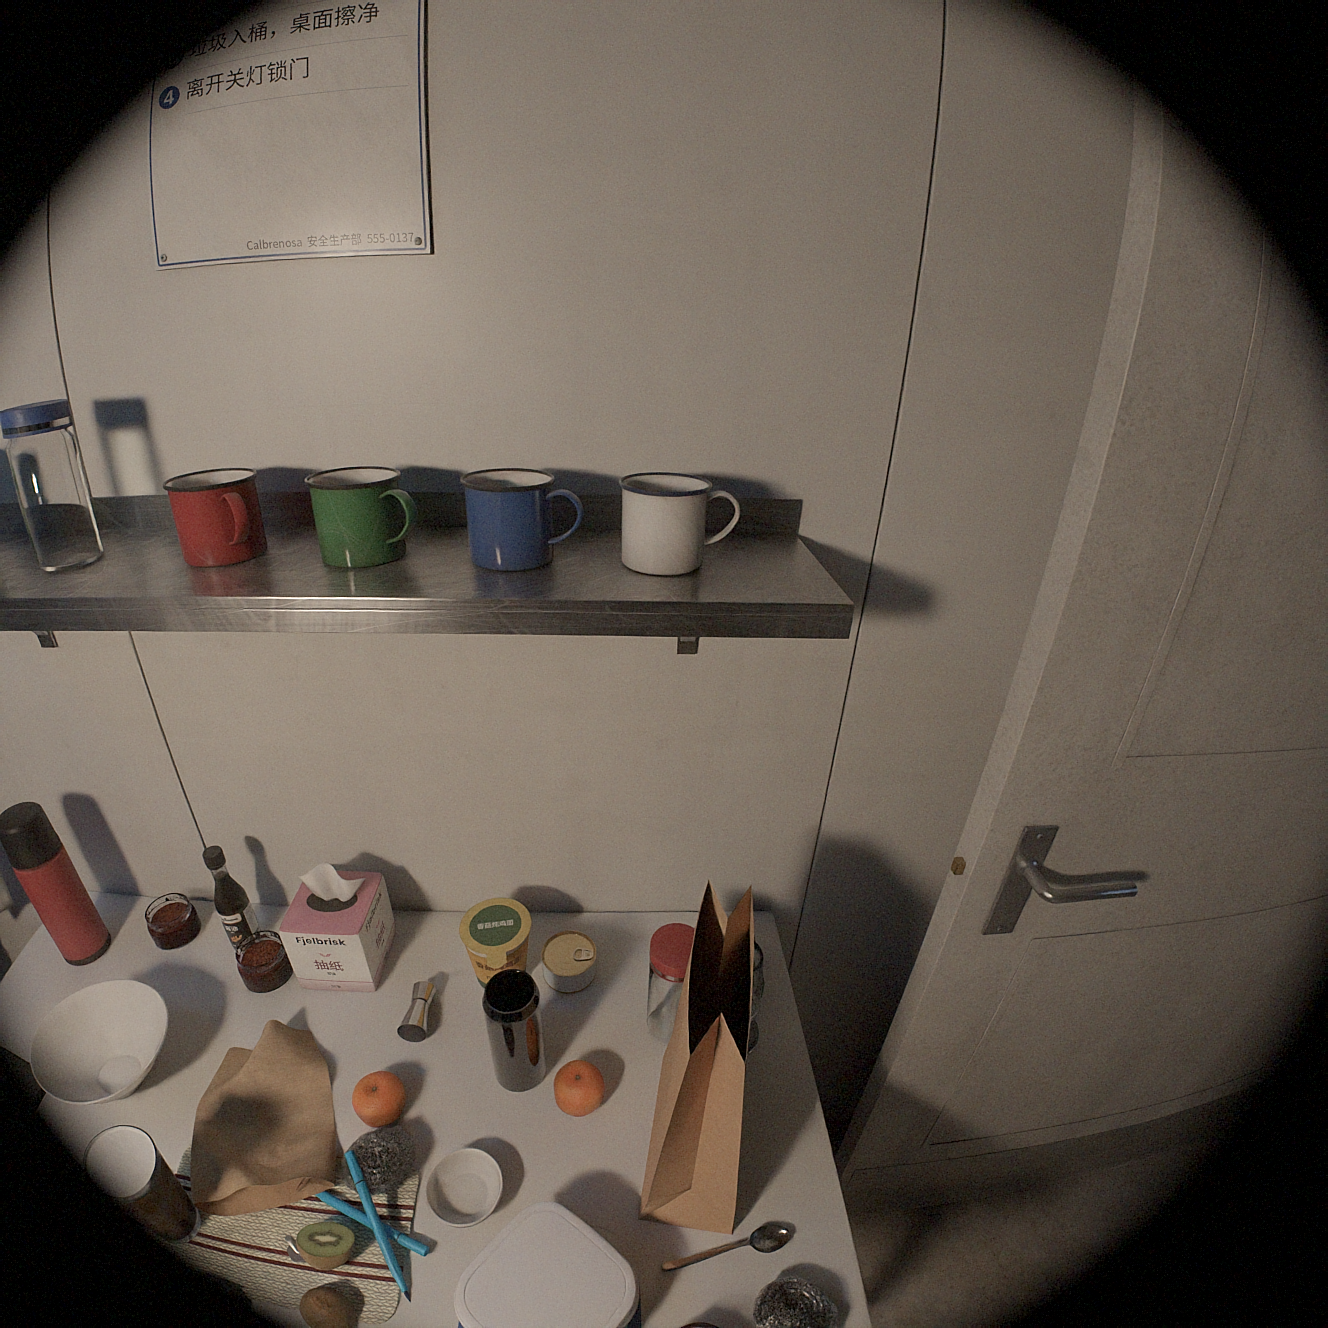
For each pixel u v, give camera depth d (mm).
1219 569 596
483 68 551
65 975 844
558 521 747
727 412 707
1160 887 802
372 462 716
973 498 759
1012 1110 1051
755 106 575
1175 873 792
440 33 533
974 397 706
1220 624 624
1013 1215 1199
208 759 886
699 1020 745
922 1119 1038
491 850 976
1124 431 533
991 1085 1002
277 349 656
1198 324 491
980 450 734
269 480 718
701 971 709
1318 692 672
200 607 549
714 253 636
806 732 901
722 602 567
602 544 703
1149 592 605
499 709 866
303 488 725
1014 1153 1137
